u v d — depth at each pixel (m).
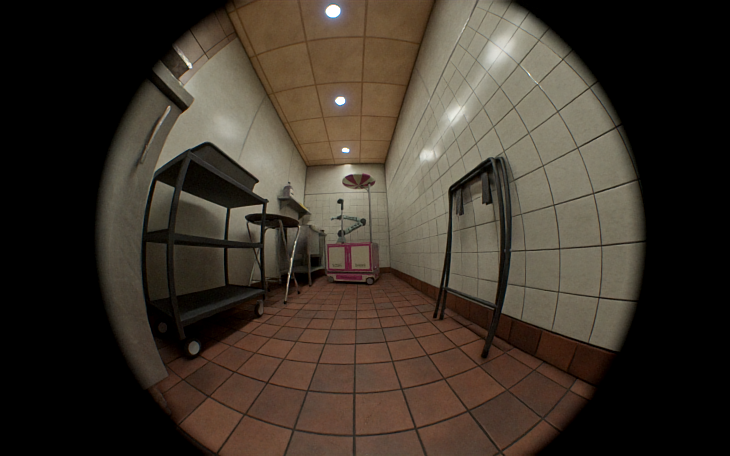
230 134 0.891
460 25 0.277
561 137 0.189
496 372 0.296
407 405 0.272
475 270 0.742
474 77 0.451
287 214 2.393
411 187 1.767
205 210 0.778
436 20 0.393
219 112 0.666
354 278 2.130
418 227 1.624
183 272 0.553
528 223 0.406
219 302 0.538
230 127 0.861
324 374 0.417
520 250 0.449
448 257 0.860
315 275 3.012
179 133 0.384
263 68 0.839
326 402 0.285
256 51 0.593
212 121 0.634
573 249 0.216
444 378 0.357
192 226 0.656
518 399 0.152
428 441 0.138
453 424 0.168
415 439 0.151
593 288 0.128
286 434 0.143
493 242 0.610
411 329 0.765
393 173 2.617
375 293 1.614
